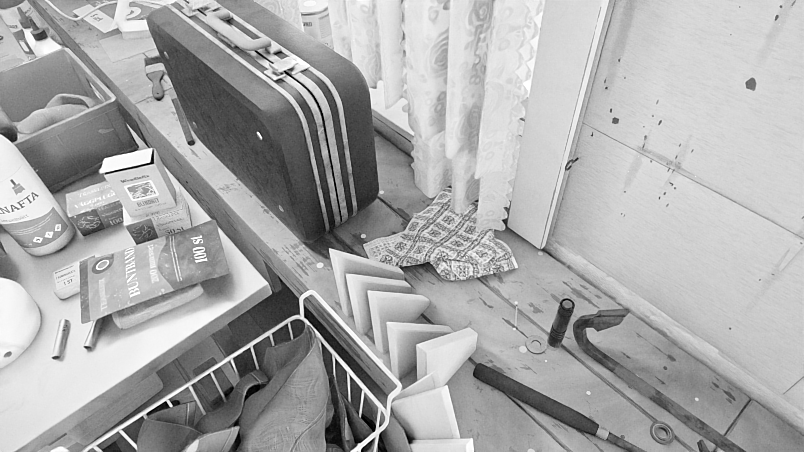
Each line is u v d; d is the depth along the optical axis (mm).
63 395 729
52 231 877
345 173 979
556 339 863
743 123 625
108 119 995
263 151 921
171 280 794
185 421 890
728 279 754
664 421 810
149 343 778
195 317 805
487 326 932
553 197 919
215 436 781
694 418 793
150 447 838
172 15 1034
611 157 799
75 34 1698
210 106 1031
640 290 901
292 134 840
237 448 887
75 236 925
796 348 729
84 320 764
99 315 768
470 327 932
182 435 849
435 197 1147
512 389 830
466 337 826
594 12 675
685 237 773
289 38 956
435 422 737
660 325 911
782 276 688
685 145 697
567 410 803
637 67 691
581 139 826
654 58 666
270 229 1105
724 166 671
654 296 883
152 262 811
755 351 784
